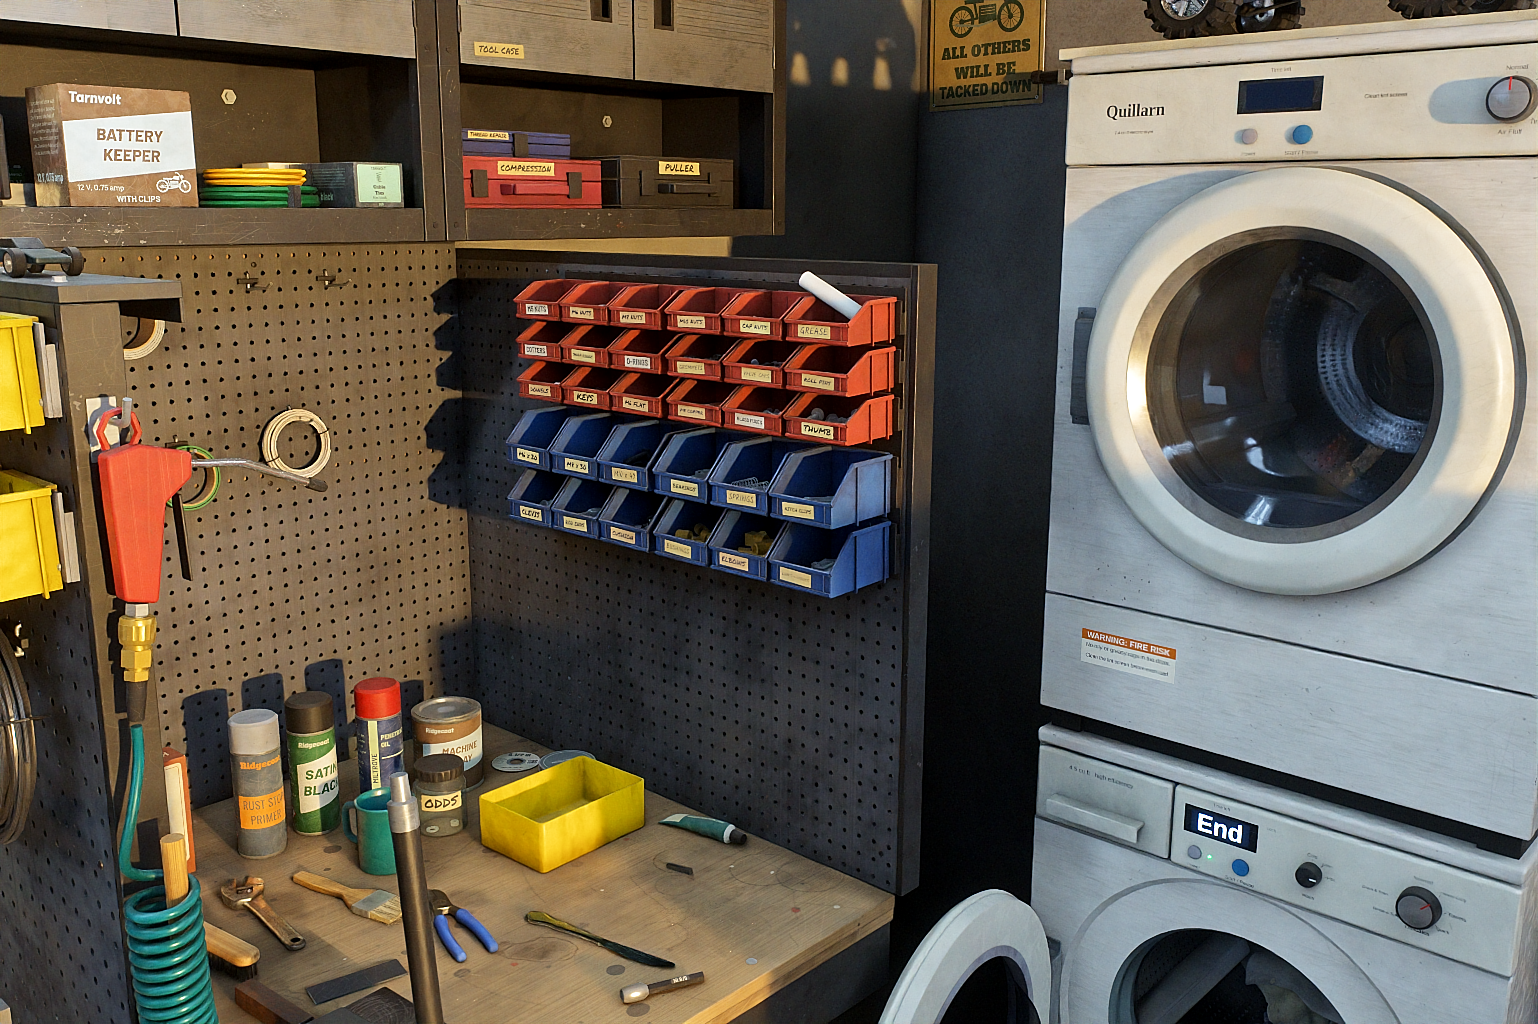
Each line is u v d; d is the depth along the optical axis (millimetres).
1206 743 1909
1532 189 1529
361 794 1870
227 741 2066
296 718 1916
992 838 3321
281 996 1515
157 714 997
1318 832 1811
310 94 2005
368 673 2235
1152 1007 2271
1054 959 2111
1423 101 1586
